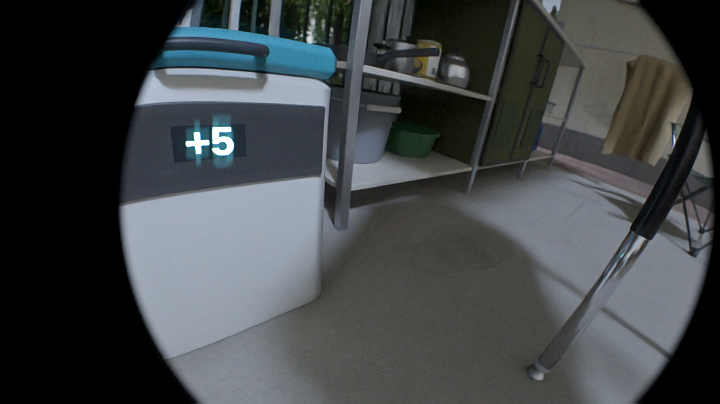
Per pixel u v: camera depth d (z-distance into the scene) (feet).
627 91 5.354
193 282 0.916
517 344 1.436
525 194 4.174
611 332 1.614
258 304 1.184
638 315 1.812
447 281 1.852
